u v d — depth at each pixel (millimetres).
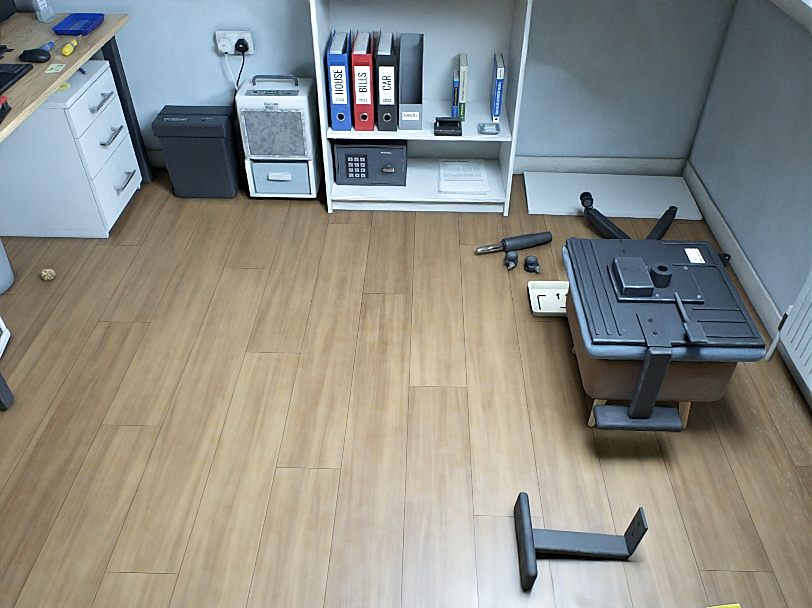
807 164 2204
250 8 2816
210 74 3005
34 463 1973
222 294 2568
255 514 1847
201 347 2347
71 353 2323
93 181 2678
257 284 2615
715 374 1846
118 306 2513
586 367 1922
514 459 1988
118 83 2873
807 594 1679
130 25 2876
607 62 2919
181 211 3012
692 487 1916
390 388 2202
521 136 3154
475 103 2997
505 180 2946
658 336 1757
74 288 2594
